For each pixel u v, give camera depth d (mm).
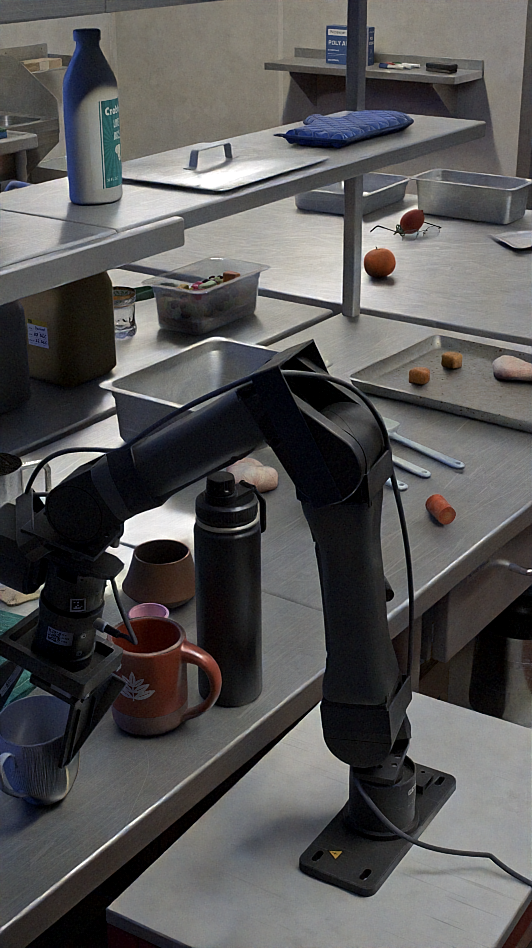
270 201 2031
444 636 1900
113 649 1292
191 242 3474
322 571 1139
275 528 1911
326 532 1111
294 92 5843
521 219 3694
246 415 1091
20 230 1755
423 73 5224
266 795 1289
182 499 2004
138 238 1770
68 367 2431
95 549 1215
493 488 2034
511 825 1245
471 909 1143
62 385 2462
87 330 2434
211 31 5989
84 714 1286
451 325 2811
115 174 1894
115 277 3162
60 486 1188
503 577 2023
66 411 2347
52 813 1322
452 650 1924
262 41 5851
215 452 1118
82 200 1884
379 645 1151
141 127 6405
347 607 1135
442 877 1180
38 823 1308
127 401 2154
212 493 1405
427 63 5279
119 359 2607
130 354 2635
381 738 1174
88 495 1182
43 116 5681
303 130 2316
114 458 1156
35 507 1276
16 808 1330
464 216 3681
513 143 5331
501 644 2576
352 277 2818
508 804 1274
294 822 1251
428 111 5500
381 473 1110
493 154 5396
